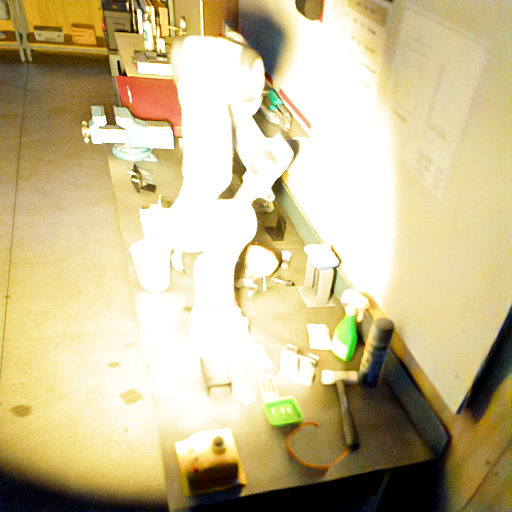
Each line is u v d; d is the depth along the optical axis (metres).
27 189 3.879
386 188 1.291
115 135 2.251
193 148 1.119
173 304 1.609
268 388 1.403
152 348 1.452
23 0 5.946
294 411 1.354
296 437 1.296
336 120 1.501
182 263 1.779
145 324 1.521
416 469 1.381
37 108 5.010
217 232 1.258
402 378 1.414
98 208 3.838
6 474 2.169
